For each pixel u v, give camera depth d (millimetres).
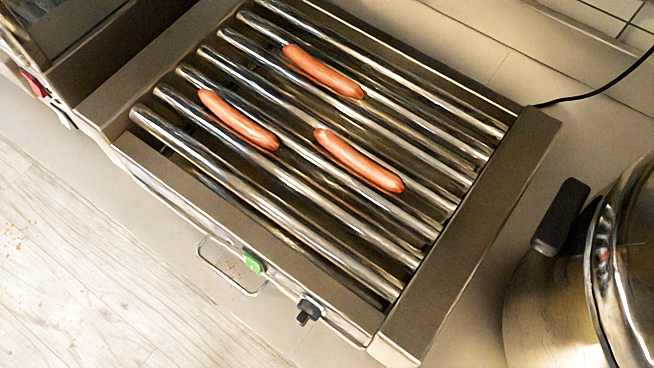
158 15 663
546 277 482
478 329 608
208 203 554
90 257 1553
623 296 356
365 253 622
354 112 583
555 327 448
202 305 1488
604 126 745
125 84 589
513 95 770
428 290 479
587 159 719
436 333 461
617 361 359
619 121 749
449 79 609
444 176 555
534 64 798
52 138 729
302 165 679
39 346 1432
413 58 623
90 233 1590
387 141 574
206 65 630
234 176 542
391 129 571
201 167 555
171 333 1450
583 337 401
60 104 641
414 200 656
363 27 646
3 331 1450
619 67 720
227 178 543
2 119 743
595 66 743
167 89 595
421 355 452
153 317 1471
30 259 1549
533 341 494
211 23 634
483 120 578
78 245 1571
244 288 592
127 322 1464
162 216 673
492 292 629
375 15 844
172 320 1467
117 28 617
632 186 396
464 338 603
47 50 580
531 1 738
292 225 519
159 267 1540
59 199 1643
